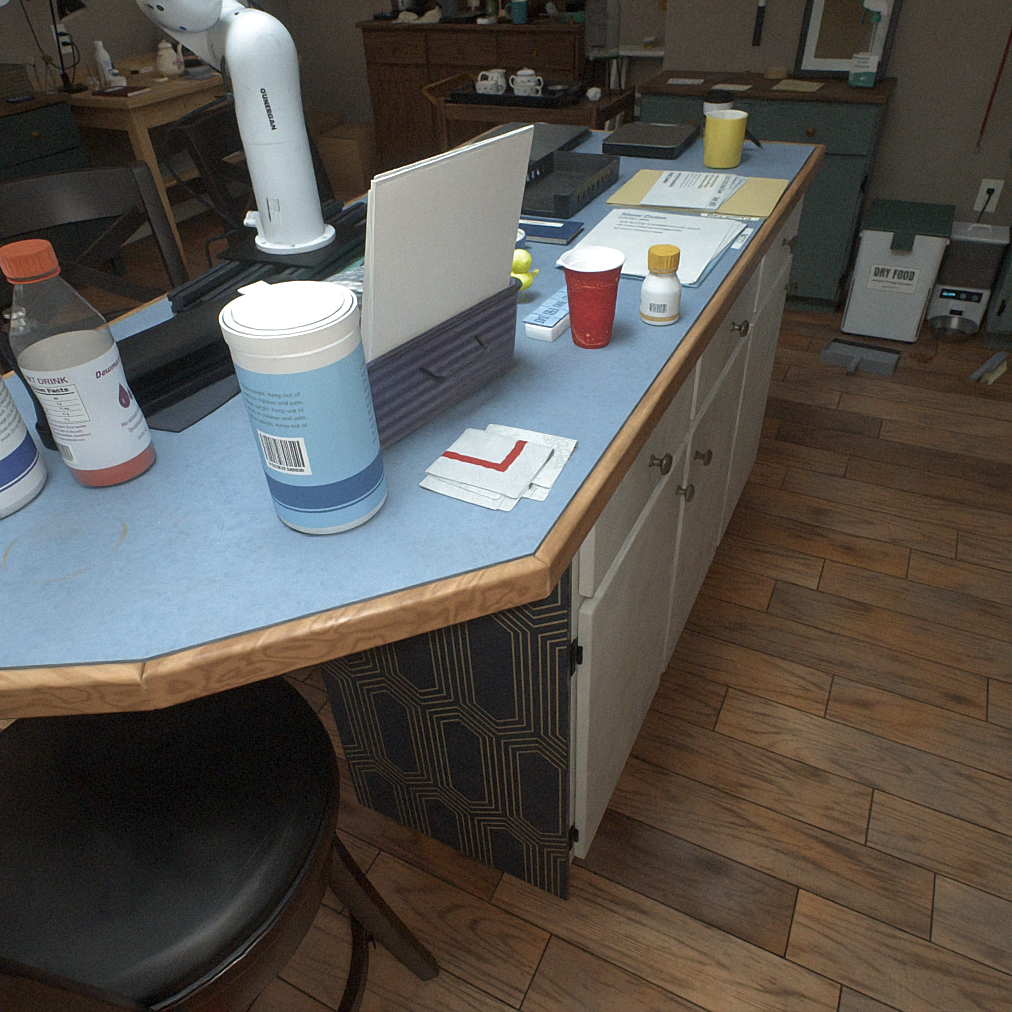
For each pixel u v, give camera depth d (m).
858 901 1.335
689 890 1.362
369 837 1.466
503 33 3.944
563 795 1.161
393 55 4.249
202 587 0.678
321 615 0.644
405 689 1.193
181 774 0.831
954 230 2.879
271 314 0.622
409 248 0.718
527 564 0.682
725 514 1.869
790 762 1.551
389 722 1.277
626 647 1.182
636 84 4.184
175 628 0.640
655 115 2.956
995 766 1.525
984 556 1.992
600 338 0.989
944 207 2.857
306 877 0.785
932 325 2.979
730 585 1.951
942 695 1.661
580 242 1.277
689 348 0.991
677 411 1.100
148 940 0.702
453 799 1.330
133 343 0.892
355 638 0.655
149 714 0.896
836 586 1.931
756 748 1.580
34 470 0.788
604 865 1.404
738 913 1.328
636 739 1.609
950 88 2.791
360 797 1.502
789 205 1.444
